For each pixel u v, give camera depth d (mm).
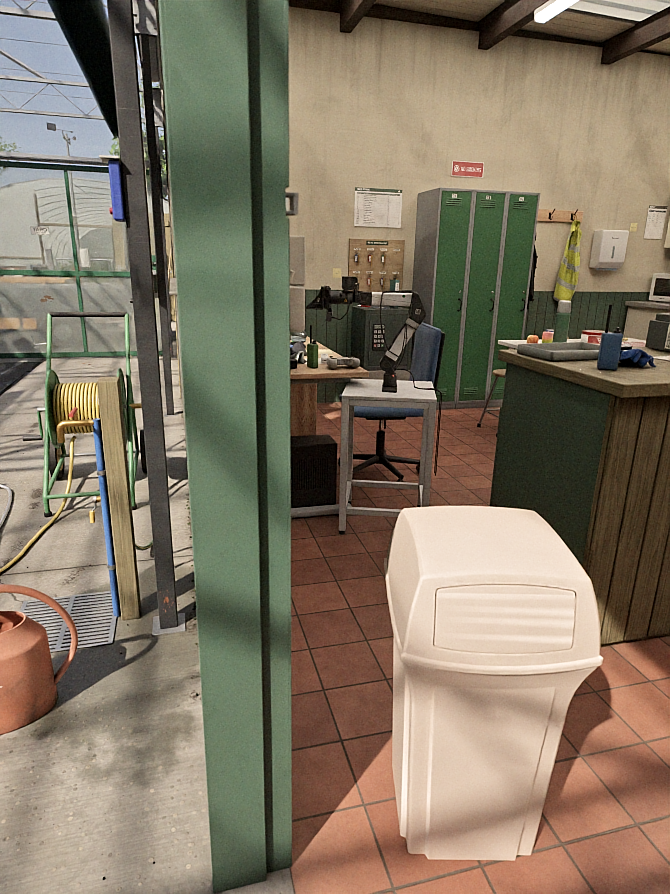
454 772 1185
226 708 1064
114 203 1587
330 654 1918
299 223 4819
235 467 931
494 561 1080
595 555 1837
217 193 806
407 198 4986
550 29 4832
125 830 1318
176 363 7173
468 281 4874
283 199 845
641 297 5882
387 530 2814
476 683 1105
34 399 5228
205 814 1359
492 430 4555
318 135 4658
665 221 5695
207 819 1347
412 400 2533
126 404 3307
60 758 1503
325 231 4892
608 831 1340
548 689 1116
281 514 994
